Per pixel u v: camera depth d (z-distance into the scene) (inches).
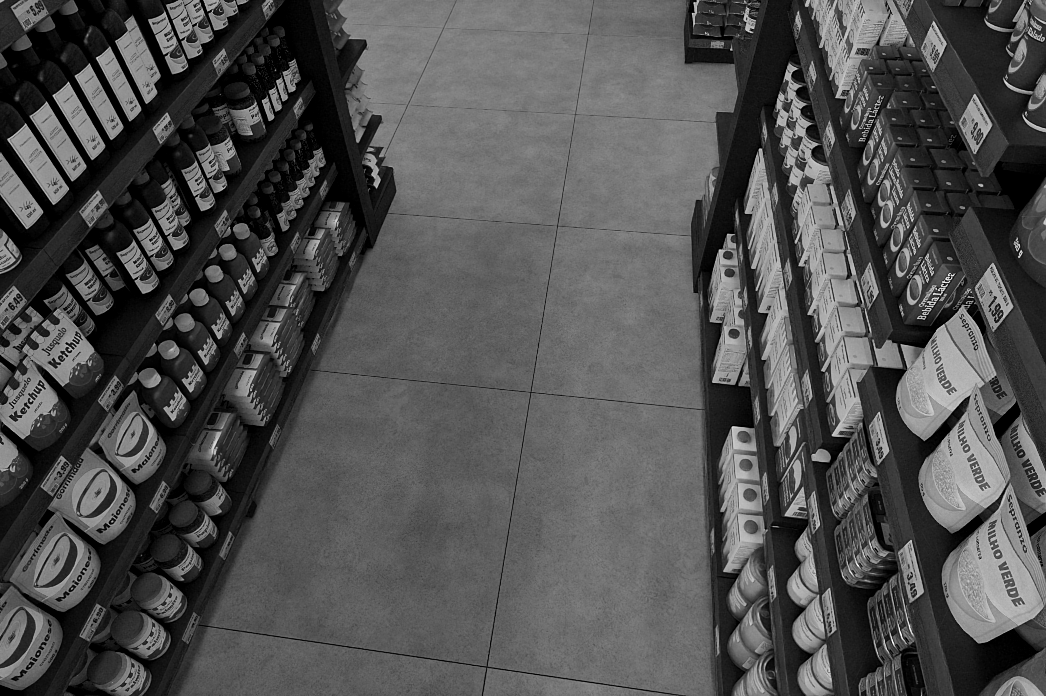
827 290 49.75
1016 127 28.49
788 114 67.40
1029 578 25.87
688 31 139.90
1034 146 27.65
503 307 96.80
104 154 51.45
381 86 138.02
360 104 98.57
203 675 65.56
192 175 62.83
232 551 73.73
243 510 72.54
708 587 70.12
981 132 29.54
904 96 43.55
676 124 126.68
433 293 98.92
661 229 107.20
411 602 69.73
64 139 47.49
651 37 149.50
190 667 66.06
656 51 145.28
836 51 52.66
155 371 60.44
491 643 66.97
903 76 45.18
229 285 70.51
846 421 44.56
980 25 34.54
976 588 28.41
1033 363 24.78
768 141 69.52
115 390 53.72
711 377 81.49
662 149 121.49
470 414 84.85
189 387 65.30
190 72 61.03
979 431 30.04
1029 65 29.21
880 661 38.95
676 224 107.92
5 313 43.01
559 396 86.38
